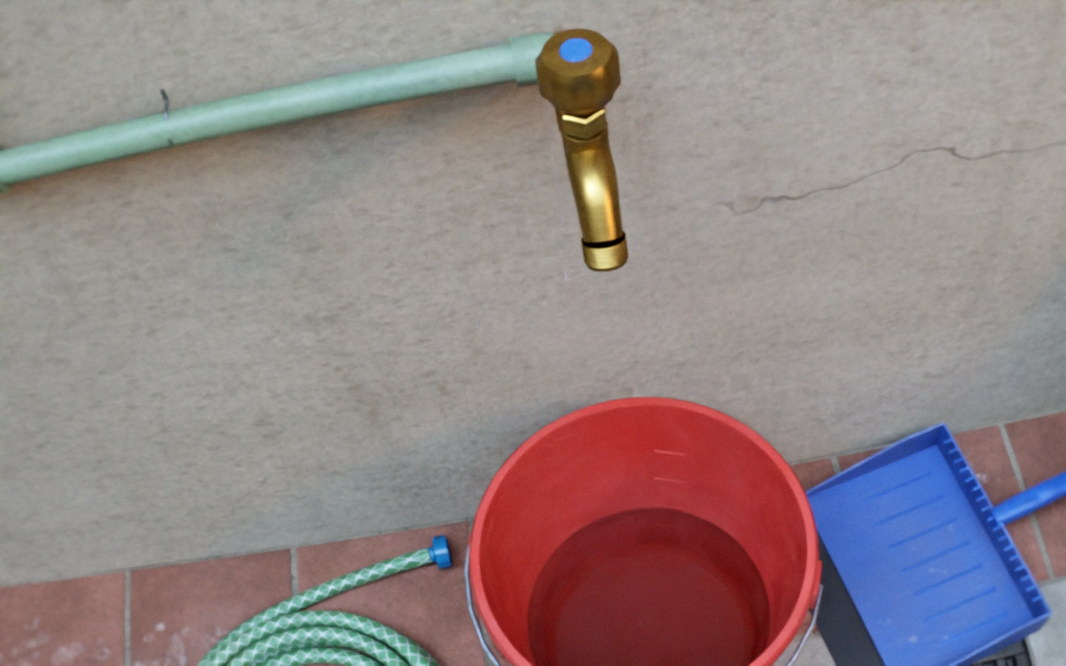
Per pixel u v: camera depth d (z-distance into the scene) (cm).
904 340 116.2
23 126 77.3
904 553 126.0
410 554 129.3
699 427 109.3
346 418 113.6
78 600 131.7
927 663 119.1
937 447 132.4
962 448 132.4
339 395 110.2
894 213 99.4
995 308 113.8
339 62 77.9
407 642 122.9
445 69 76.1
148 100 77.7
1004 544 122.4
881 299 109.7
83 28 71.6
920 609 122.4
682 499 119.1
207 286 94.7
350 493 125.6
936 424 131.7
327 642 125.5
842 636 121.8
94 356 100.0
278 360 104.4
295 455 117.8
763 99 86.3
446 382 110.9
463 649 125.3
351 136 83.7
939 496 129.0
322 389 109.0
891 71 85.4
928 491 129.6
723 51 81.9
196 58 75.5
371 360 106.4
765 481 107.5
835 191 96.0
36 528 123.4
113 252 89.6
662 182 92.4
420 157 86.5
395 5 74.7
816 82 85.5
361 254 94.4
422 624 127.2
